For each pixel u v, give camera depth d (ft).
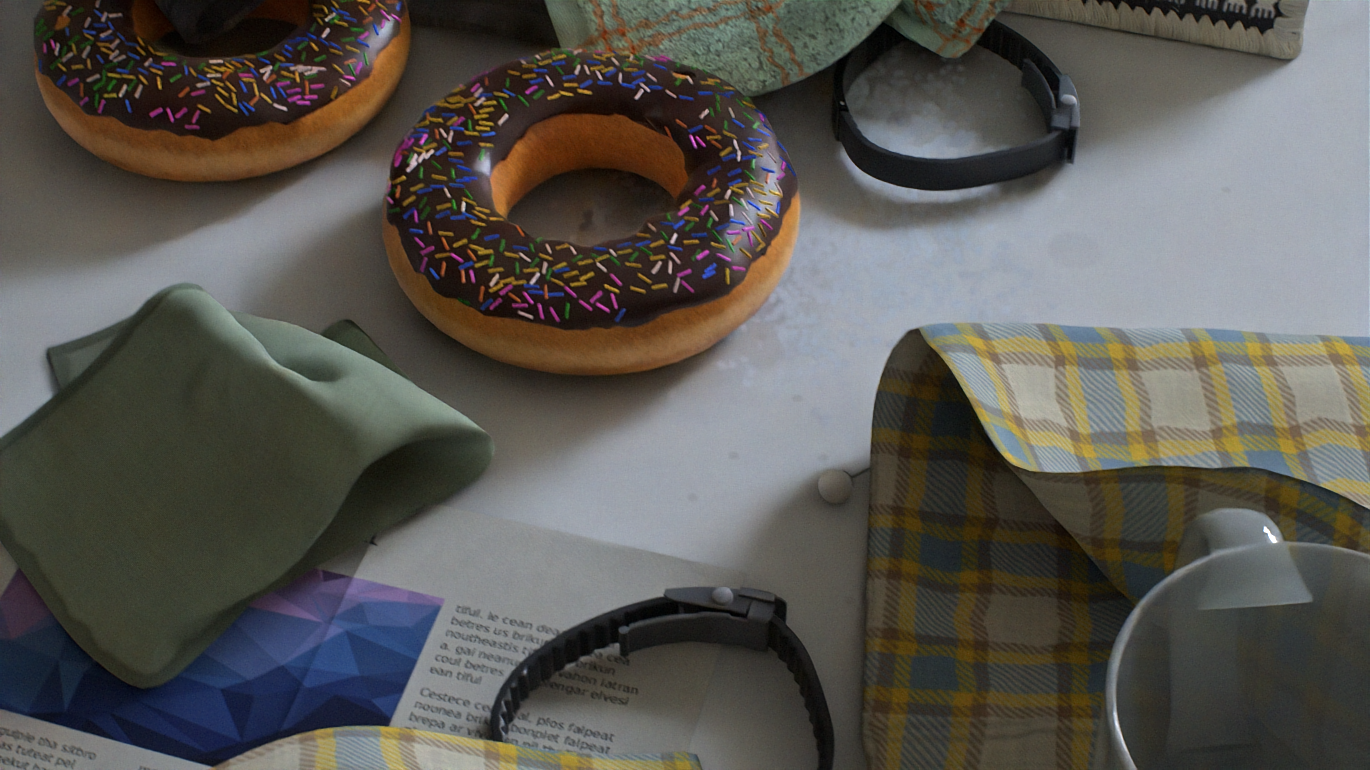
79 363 1.742
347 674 1.538
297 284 1.814
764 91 1.925
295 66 1.862
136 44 1.870
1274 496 1.380
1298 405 1.655
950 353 1.560
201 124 1.825
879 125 1.959
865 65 2.010
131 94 1.831
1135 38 2.060
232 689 1.528
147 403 1.643
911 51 2.040
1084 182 1.913
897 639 1.543
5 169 1.915
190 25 1.898
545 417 1.713
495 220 1.731
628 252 1.687
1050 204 1.892
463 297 1.687
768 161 1.769
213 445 1.593
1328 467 1.633
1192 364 1.647
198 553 1.565
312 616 1.574
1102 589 1.582
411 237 1.724
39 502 1.629
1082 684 1.495
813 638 1.566
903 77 2.012
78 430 1.657
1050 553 1.611
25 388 1.729
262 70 1.854
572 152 1.848
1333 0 2.111
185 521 1.589
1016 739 1.469
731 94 1.834
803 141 1.943
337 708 1.518
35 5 2.086
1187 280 1.828
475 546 1.621
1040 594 1.581
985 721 1.482
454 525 1.635
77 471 1.639
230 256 1.838
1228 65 2.034
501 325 1.686
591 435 1.700
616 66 1.849
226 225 1.865
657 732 1.507
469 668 1.544
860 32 1.904
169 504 1.602
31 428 1.668
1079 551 1.612
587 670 1.544
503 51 2.034
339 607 1.580
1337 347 1.695
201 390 1.603
